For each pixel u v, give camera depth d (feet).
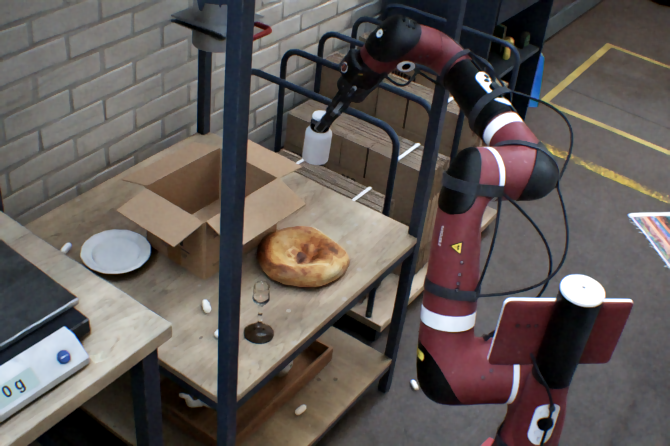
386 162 8.839
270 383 7.591
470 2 9.871
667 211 11.704
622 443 8.021
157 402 5.164
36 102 6.605
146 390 4.997
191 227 6.109
